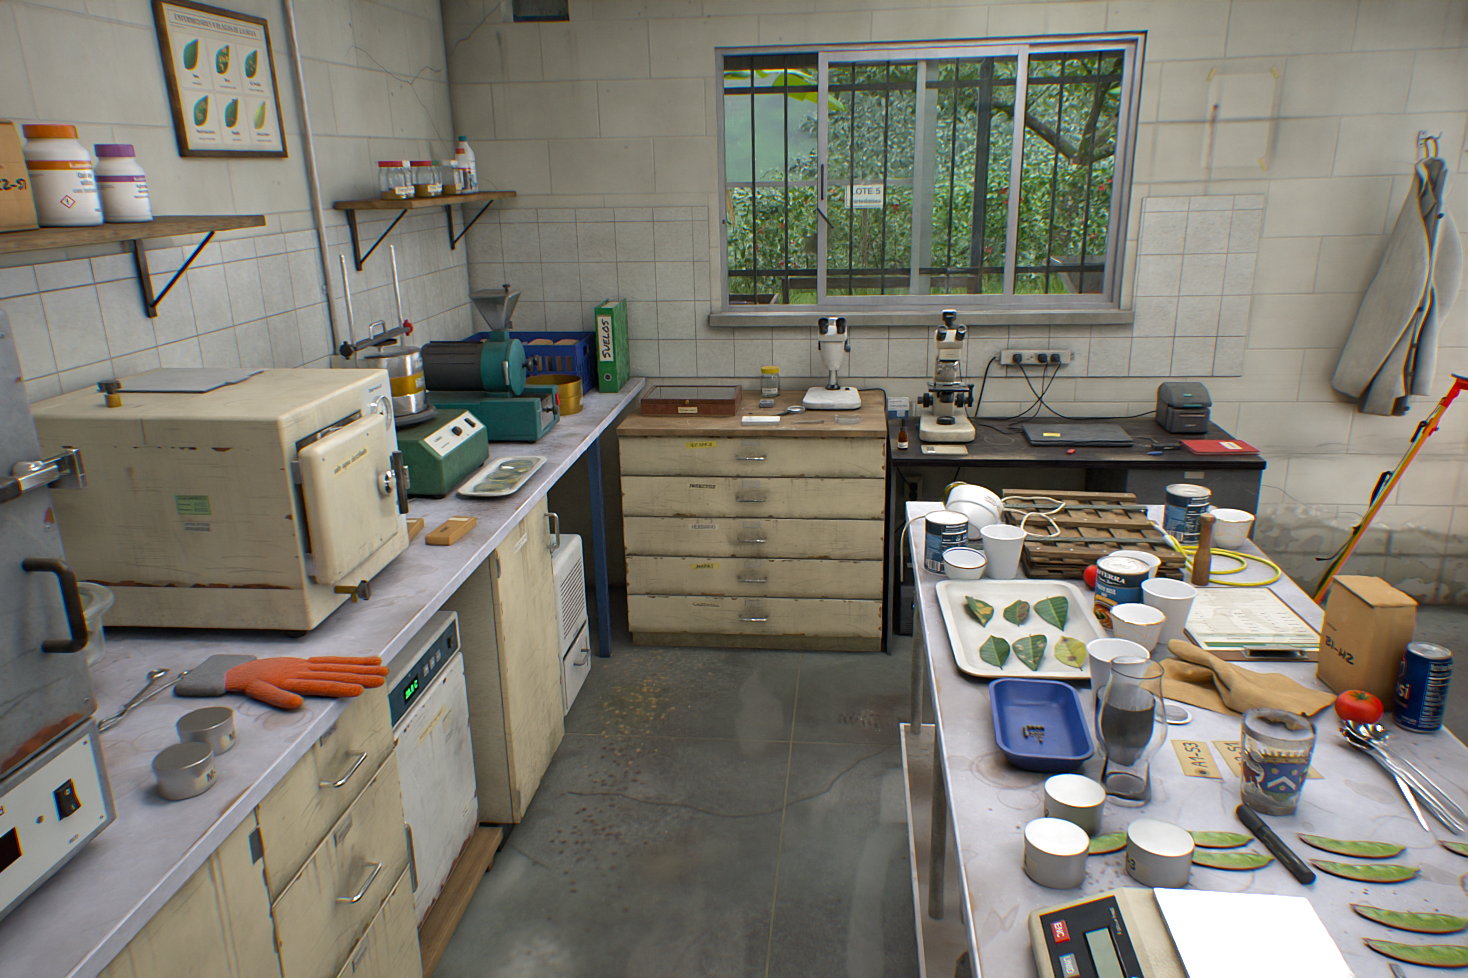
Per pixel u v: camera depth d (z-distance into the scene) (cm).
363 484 200.4
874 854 277.1
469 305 422.7
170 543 190.6
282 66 286.5
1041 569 215.9
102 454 186.6
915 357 413.1
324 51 308.7
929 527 218.2
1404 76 368.4
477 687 266.8
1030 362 405.9
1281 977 101.2
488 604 259.5
